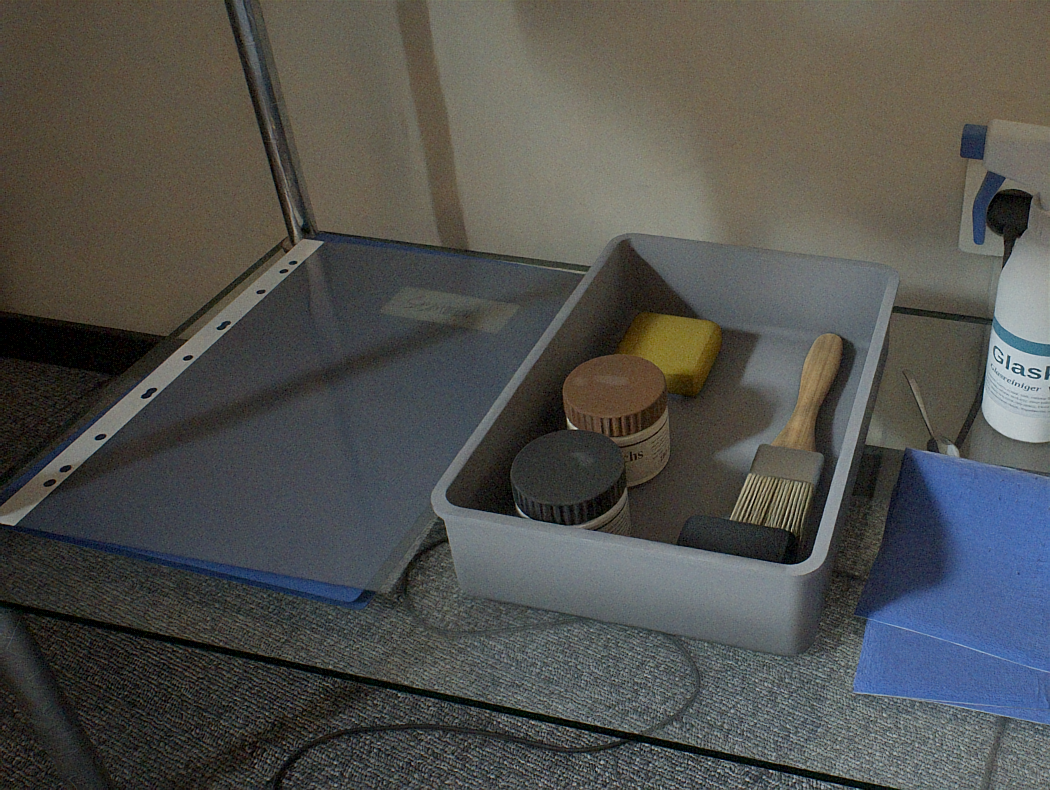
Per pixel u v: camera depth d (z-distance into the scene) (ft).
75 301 3.674
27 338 3.769
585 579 1.786
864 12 2.550
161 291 3.558
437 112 2.957
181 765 2.559
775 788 2.523
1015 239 2.490
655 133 2.843
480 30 2.796
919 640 1.795
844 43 2.601
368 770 2.553
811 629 1.765
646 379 2.088
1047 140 1.945
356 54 2.916
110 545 1.913
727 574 1.704
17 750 2.588
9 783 2.518
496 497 1.995
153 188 3.328
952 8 2.500
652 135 2.848
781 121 2.746
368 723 2.656
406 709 2.689
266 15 2.913
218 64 3.032
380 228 3.215
